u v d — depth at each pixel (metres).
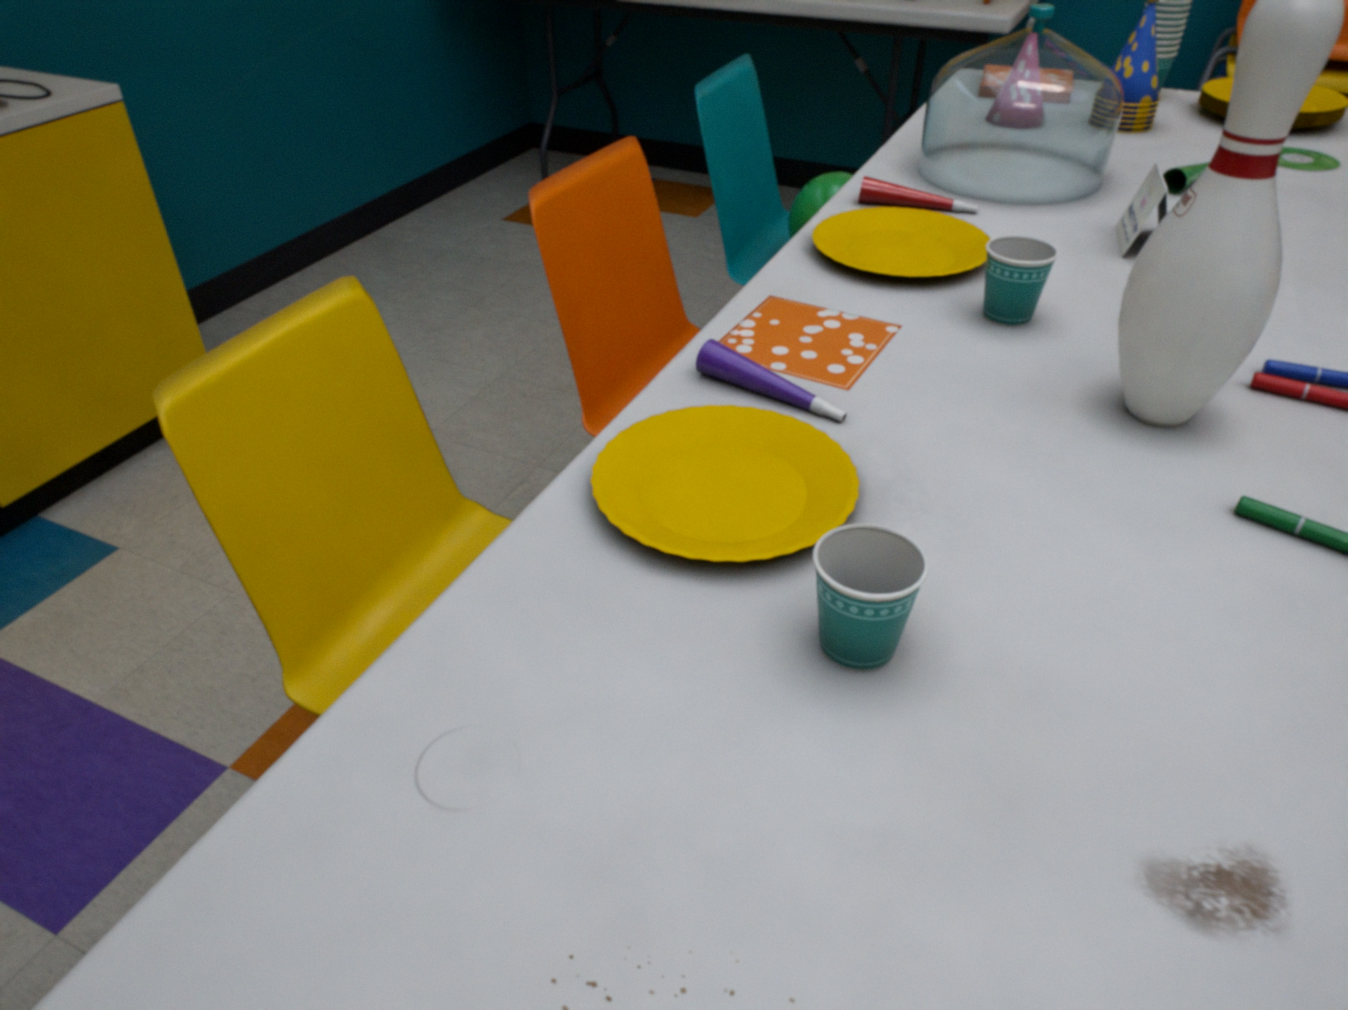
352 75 3.022
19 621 1.784
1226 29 2.775
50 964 1.269
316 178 2.999
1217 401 0.959
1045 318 1.106
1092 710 0.646
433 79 3.360
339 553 1.104
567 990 0.500
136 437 2.208
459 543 1.247
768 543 0.774
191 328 2.194
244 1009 0.494
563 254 1.386
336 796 0.596
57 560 1.922
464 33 3.443
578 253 1.418
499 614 0.724
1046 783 0.600
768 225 2.056
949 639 0.700
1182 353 0.846
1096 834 0.571
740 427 0.910
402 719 0.644
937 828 0.575
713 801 0.592
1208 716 0.642
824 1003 0.494
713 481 0.856
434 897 0.542
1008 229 1.320
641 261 1.556
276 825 0.580
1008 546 0.783
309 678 1.051
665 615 0.722
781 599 0.735
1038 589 0.742
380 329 1.133
